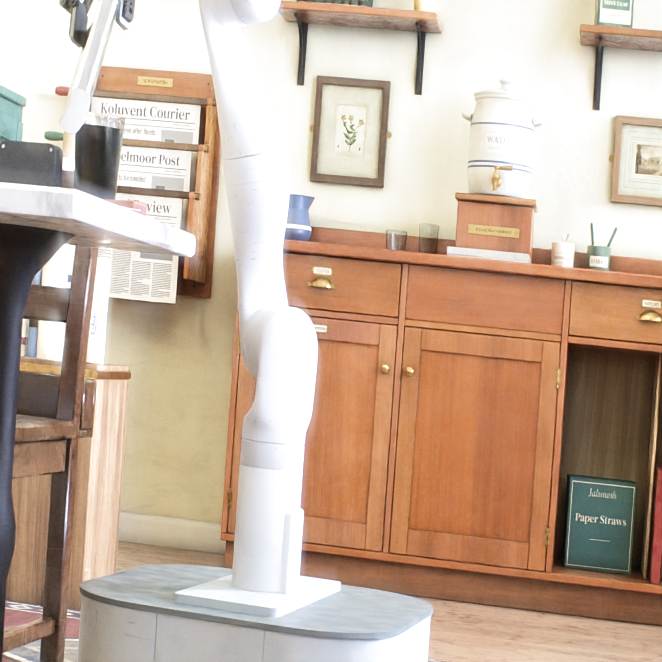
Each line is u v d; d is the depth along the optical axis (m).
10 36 5.934
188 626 2.166
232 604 2.209
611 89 5.604
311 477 5.250
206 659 2.158
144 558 5.420
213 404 5.787
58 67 5.903
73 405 2.840
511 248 5.389
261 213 2.344
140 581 2.386
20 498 4.274
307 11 5.566
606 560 5.295
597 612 5.136
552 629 4.814
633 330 5.101
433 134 5.693
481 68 5.673
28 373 2.959
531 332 5.151
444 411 5.191
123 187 5.601
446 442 5.188
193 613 2.162
